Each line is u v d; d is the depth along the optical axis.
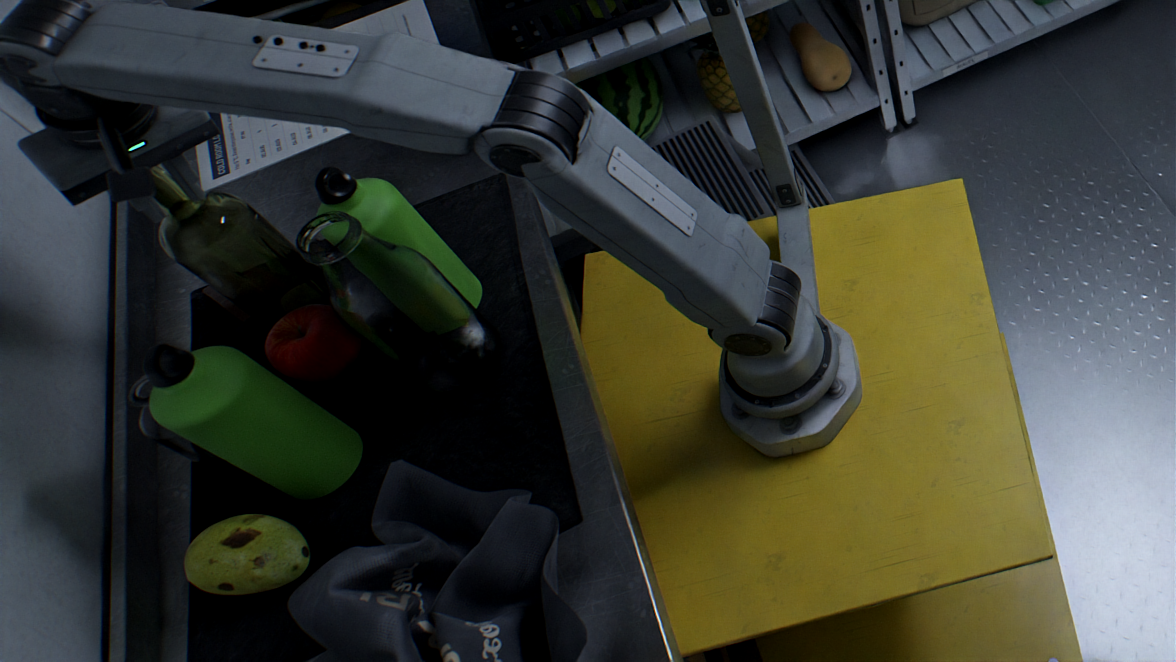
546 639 0.869
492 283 1.099
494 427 0.994
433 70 0.772
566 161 0.798
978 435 1.190
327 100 0.735
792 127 2.123
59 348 0.953
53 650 0.796
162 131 0.822
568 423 1.001
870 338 1.272
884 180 2.225
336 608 0.787
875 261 1.346
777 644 1.613
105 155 0.795
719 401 1.219
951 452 1.177
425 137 0.764
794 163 2.003
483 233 1.142
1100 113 2.348
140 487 0.936
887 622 1.634
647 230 0.870
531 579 0.885
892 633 1.623
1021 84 2.408
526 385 1.022
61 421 0.914
